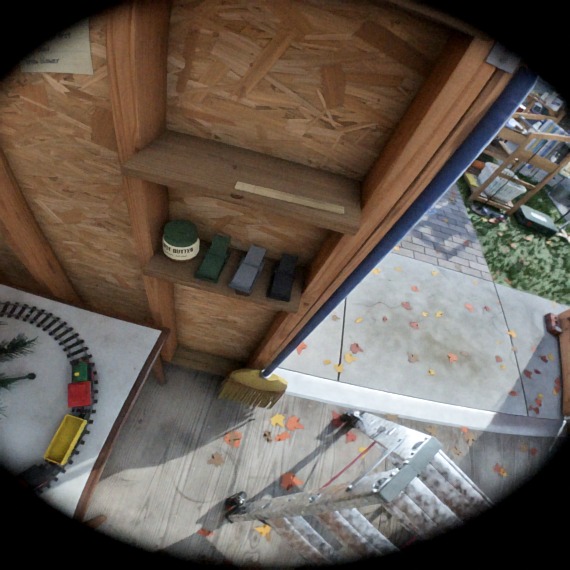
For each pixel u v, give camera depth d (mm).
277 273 643
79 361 658
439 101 289
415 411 1436
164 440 1142
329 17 302
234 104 417
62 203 674
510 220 3045
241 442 1200
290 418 1304
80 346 741
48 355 706
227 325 1075
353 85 365
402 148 345
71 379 634
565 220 3508
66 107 458
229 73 380
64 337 746
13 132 515
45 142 528
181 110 437
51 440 587
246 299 620
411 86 351
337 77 361
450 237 2526
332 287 608
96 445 605
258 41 339
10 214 653
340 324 1696
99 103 445
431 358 1670
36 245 784
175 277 609
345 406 1392
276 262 695
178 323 1147
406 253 2245
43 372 677
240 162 444
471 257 2406
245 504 996
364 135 421
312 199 415
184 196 588
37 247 791
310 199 414
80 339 753
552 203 3720
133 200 503
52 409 630
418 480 582
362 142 430
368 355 1602
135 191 484
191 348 1373
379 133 414
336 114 403
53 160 564
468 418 1460
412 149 341
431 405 1474
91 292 1068
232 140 467
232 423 1243
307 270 693
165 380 1272
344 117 404
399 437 773
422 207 323
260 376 987
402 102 370
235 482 1093
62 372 689
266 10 306
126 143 407
